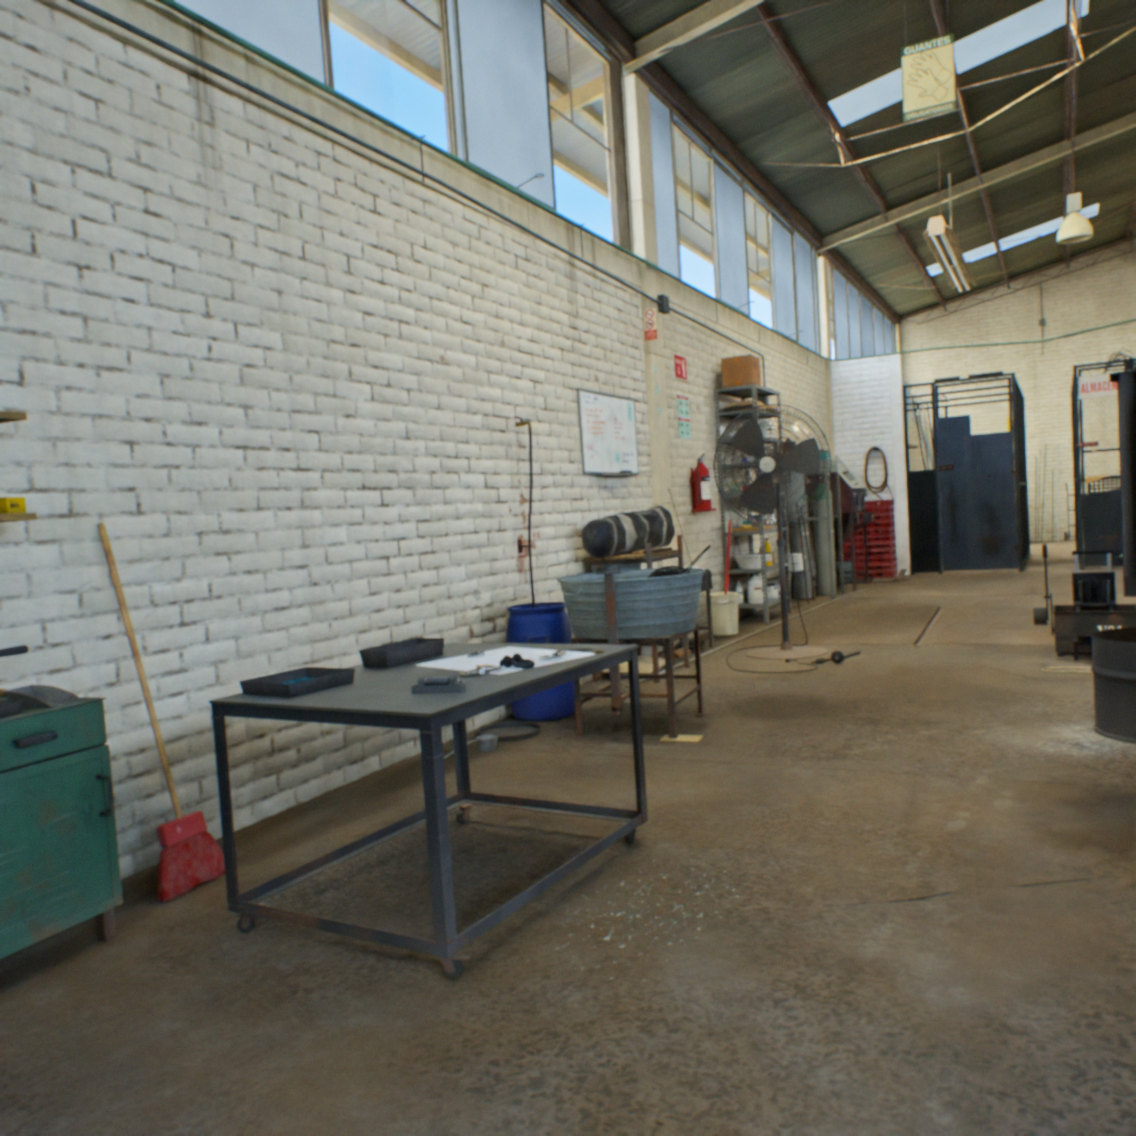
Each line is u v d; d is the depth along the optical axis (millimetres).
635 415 7641
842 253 15173
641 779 3391
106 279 3429
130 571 3473
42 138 3236
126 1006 2480
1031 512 20093
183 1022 2376
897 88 9996
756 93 9280
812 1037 2124
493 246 5817
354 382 4618
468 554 5447
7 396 3094
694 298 9027
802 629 8805
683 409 8663
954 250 11986
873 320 18299
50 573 3203
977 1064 1991
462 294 5485
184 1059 2208
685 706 5721
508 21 6128
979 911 2702
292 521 4207
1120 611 6437
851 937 2589
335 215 4541
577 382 6767
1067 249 18631
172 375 3673
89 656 3318
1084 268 19344
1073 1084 1910
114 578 3337
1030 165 12812
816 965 2446
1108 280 19176
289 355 4228
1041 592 10582
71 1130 1976
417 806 4045
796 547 11467
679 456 8556
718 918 2758
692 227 12383
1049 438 19841
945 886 2885
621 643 4931
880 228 14396
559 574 6427
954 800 3676
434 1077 2065
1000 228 16072
